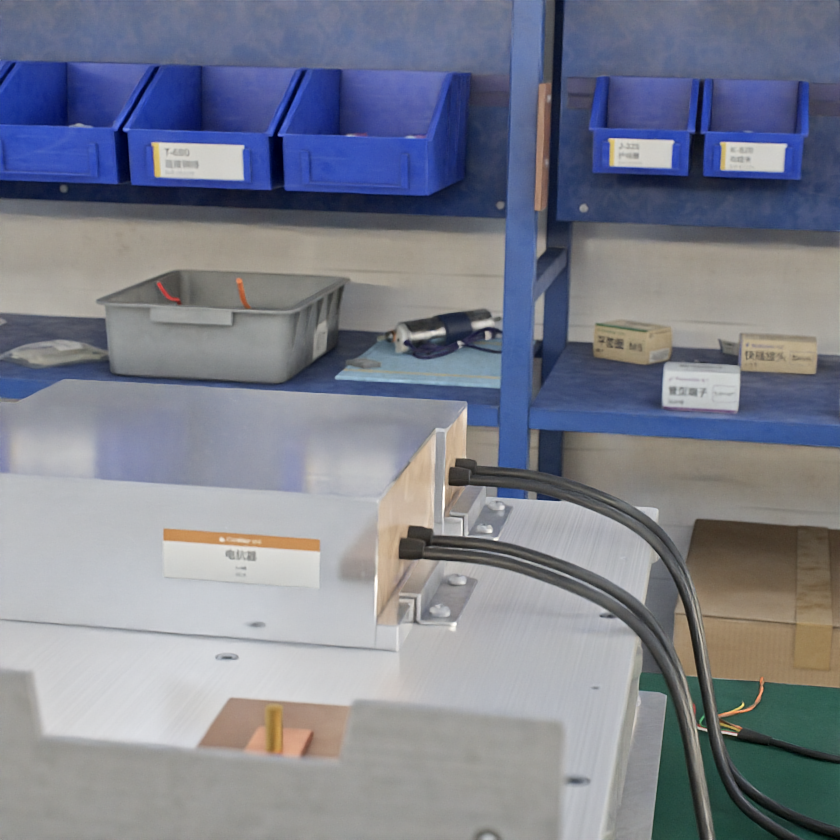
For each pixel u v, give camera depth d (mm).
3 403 928
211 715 689
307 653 761
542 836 412
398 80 2612
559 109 2860
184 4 2657
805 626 2418
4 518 784
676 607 2477
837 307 2936
